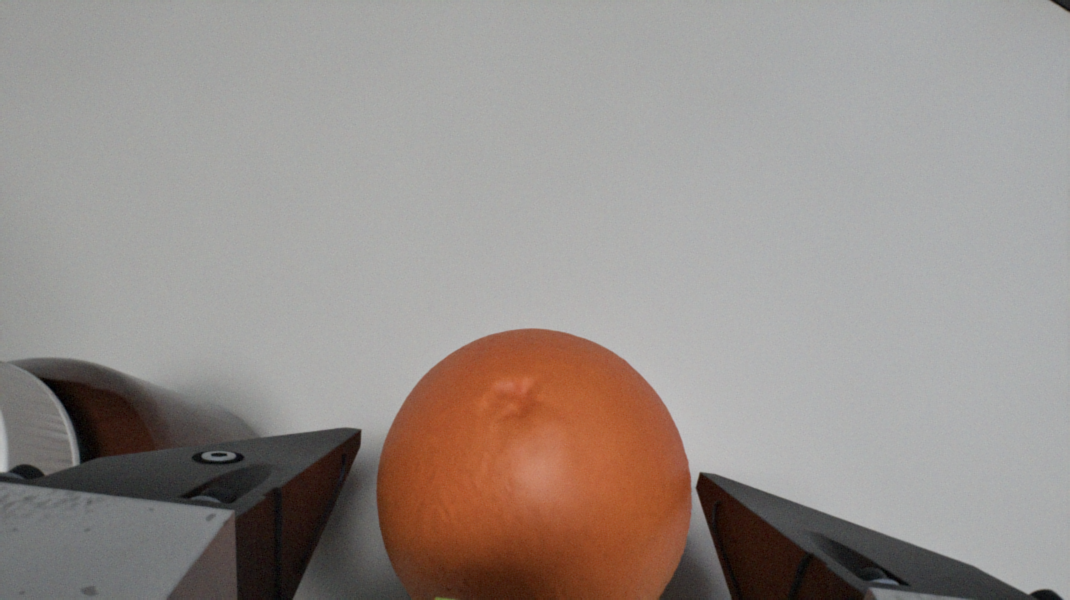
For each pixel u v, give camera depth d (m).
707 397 0.210
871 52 0.271
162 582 0.062
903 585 0.084
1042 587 0.182
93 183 0.257
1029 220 0.233
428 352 0.220
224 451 0.103
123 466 0.089
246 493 0.091
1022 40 0.270
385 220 0.244
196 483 0.086
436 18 0.290
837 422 0.205
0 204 0.254
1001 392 0.207
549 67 0.274
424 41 0.284
